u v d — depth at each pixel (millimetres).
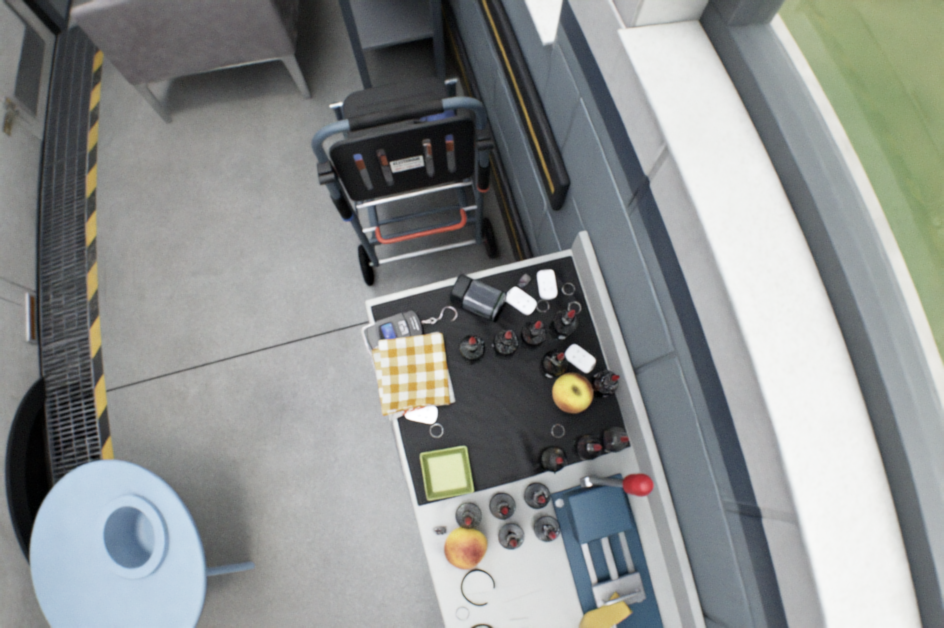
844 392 508
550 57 953
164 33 1602
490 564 947
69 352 1878
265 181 2047
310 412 1833
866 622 449
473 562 890
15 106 1919
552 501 966
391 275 1957
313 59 2194
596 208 938
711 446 704
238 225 2000
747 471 614
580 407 954
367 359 1881
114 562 1241
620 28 641
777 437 499
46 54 2177
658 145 641
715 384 654
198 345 1884
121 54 1647
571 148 984
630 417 970
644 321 849
